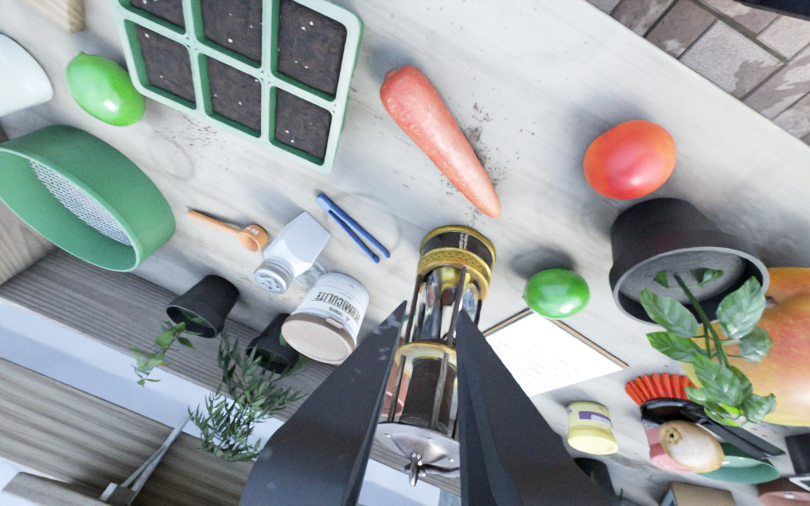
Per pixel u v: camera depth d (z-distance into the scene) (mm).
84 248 501
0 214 490
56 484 374
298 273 373
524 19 221
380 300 485
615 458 637
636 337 399
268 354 567
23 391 529
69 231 498
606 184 236
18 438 496
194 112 275
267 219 428
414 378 259
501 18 224
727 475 543
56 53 338
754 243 284
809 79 820
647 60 219
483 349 107
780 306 246
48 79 360
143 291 626
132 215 413
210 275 557
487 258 341
